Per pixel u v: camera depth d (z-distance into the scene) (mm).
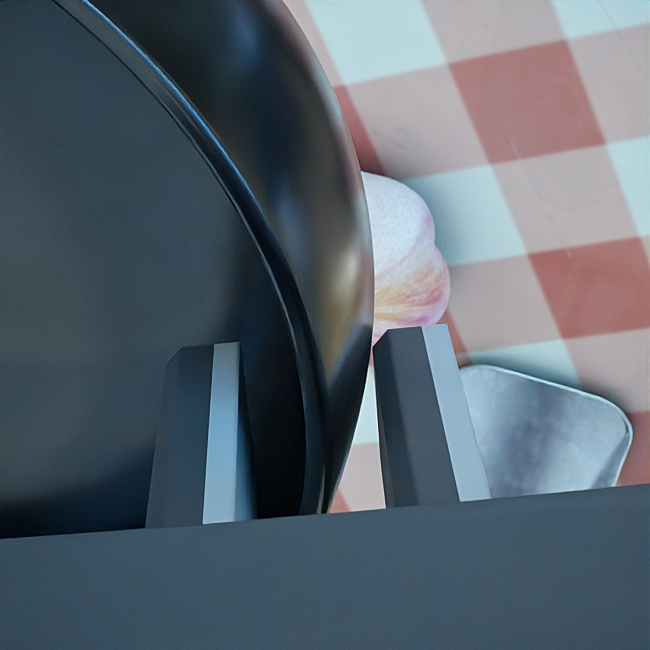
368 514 141
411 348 197
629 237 469
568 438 521
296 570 135
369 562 135
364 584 133
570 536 136
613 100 442
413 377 189
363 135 472
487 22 437
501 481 543
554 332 499
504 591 131
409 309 473
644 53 430
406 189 468
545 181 465
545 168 462
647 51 429
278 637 128
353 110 467
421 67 452
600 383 507
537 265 485
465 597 130
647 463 523
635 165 453
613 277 480
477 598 130
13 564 138
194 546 139
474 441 174
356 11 446
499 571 133
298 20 453
